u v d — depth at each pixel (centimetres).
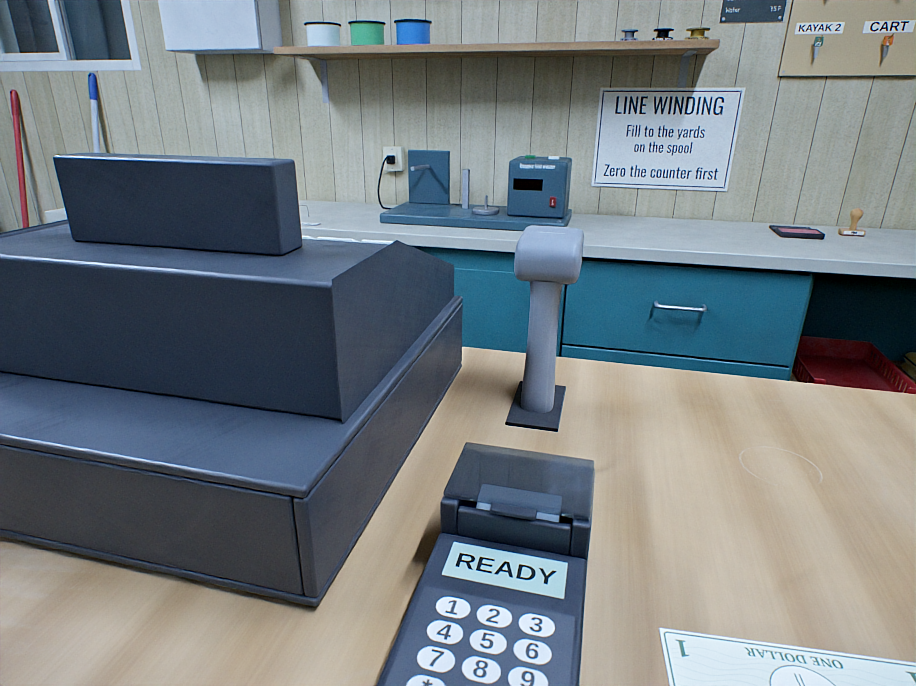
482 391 69.1
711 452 57.2
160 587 40.7
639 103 180.5
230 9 187.0
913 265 135.2
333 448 39.1
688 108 177.7
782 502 50.0
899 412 65.0
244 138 218.1
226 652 36.0
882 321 183.4
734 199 184.1
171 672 34.7
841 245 153.2
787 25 164.2
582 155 190.6
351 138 207.8
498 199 202.7
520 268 59.2
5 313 46.9
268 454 38.4
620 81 180.0
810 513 48.7
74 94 229.3
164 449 38.9
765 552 44.4
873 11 157.4
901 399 67.9
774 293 146.9
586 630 37.6
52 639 36.7
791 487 52.0
